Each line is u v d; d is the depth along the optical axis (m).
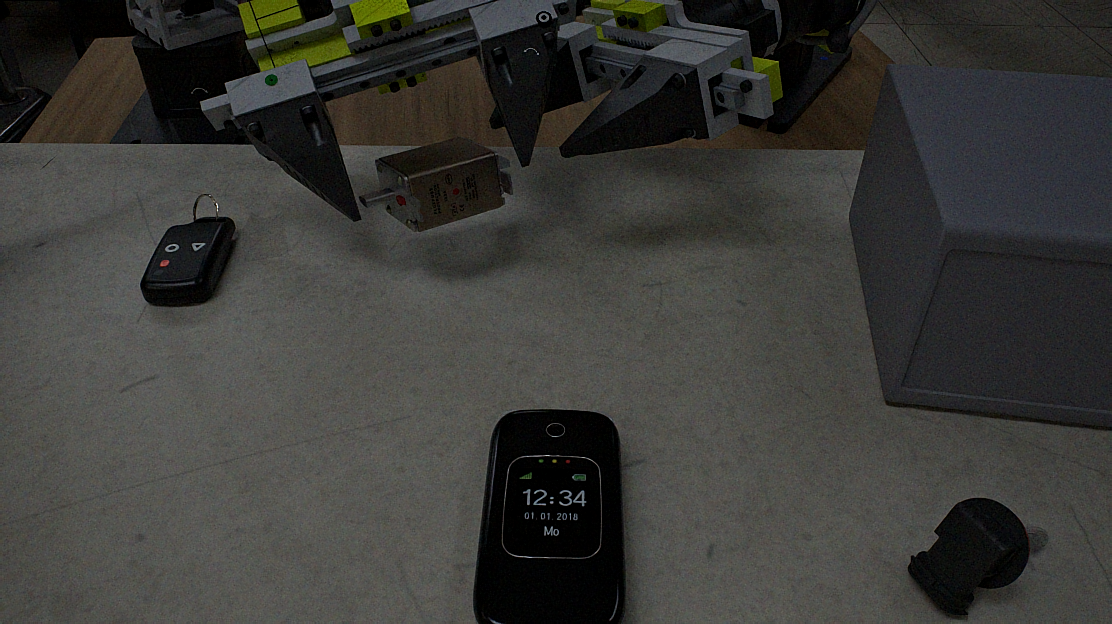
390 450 0.372
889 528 0.342
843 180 0.555
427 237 0.500
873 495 0.355
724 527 0.342
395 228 0.507
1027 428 0.386
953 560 0.308
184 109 0.750
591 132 0.427
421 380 0.407
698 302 0.455
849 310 0.451
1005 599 0.318
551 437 0.352
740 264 0.482
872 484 0.360
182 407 0.391
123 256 0.483
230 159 0.570
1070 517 0.347
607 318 0.444
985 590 0.321
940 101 0.418
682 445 0.376
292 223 0.510
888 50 2.687
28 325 0.435
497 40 0.445
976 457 0.372
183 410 0.390
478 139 0.750
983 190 0.353
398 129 0.764
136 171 0.557
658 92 0.416
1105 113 0.409
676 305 0.453
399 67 0.455
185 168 0.560
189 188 0.541
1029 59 2.645
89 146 0.583
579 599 0.296
